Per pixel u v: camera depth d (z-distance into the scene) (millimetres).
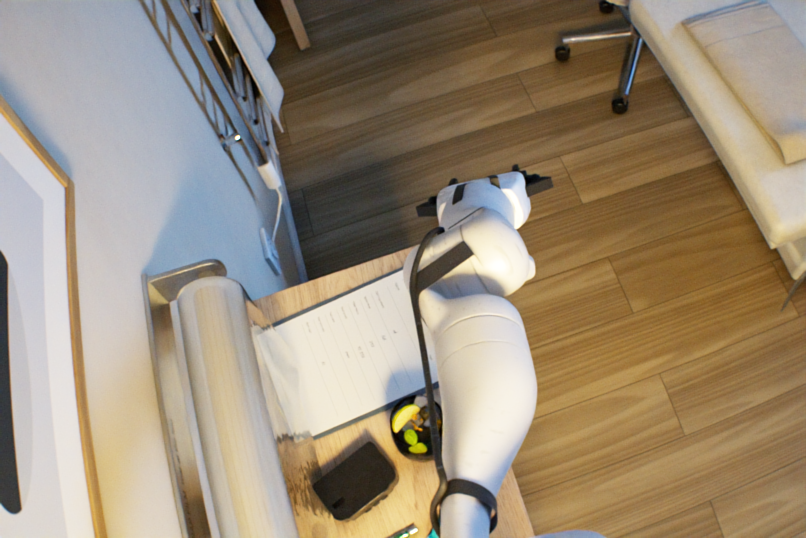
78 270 742
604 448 1917
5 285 554
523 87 2476
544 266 2176
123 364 785
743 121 1512
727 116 1524
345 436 1240
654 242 2151
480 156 2378
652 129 2324
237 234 1575
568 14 2600
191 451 876
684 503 1813
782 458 1809
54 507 516
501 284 636
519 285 649
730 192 2181
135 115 1098
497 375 534
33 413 537
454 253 631
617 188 2250
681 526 1788
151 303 913
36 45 768
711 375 1949
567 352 2051
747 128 1503
